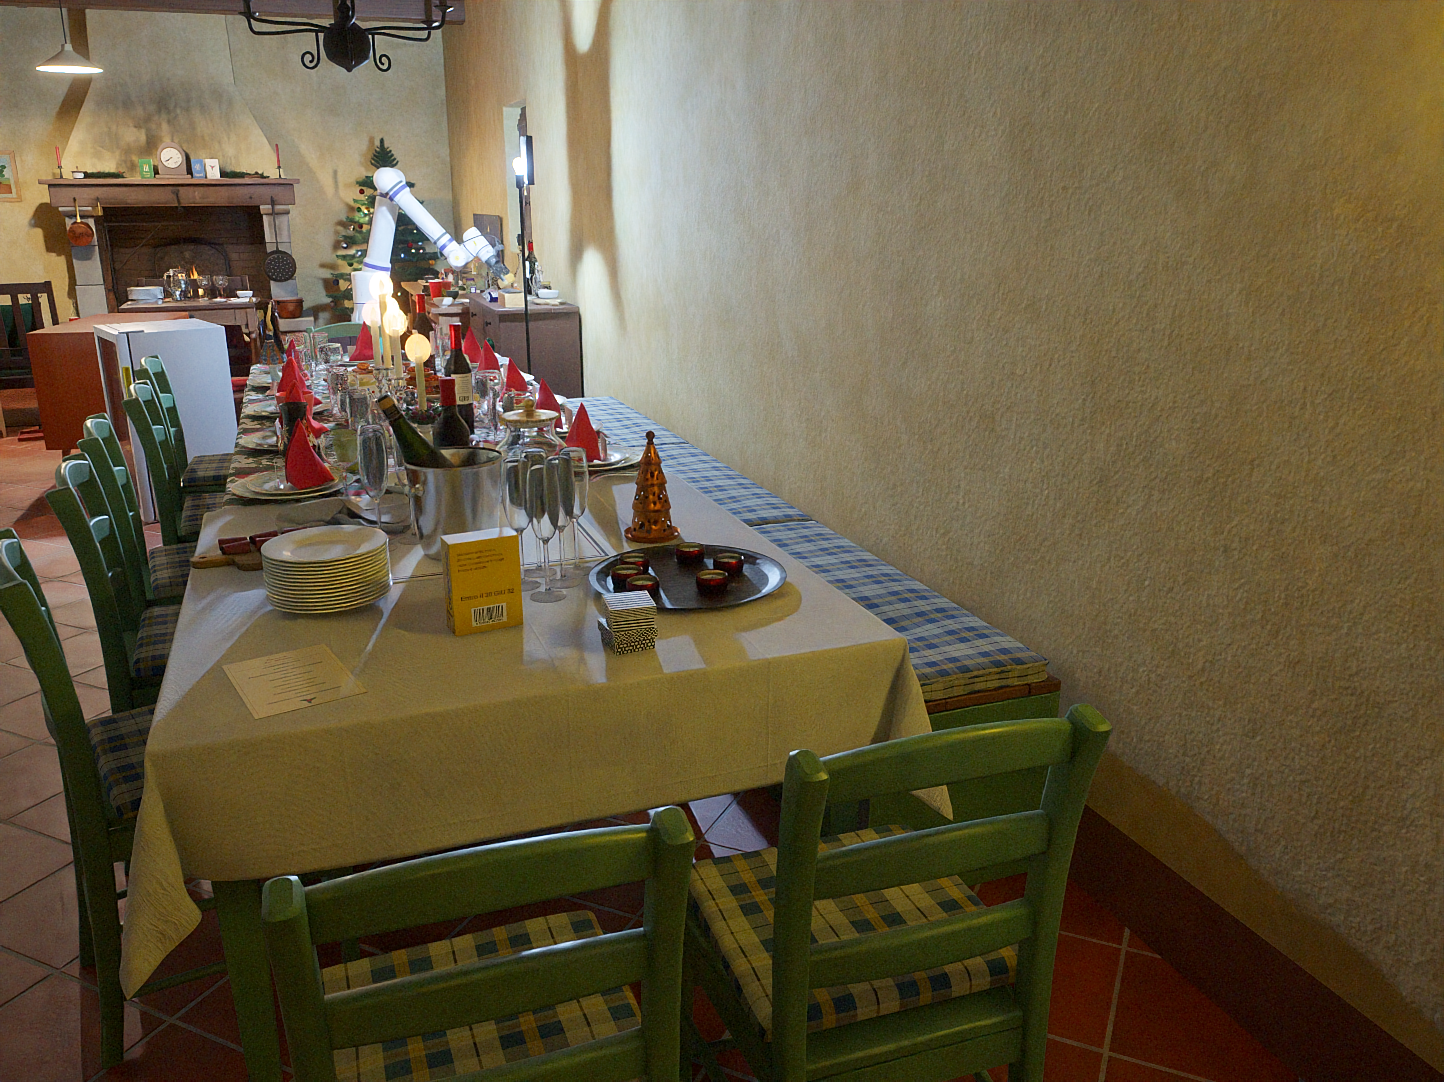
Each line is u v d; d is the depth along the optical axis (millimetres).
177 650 1674
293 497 2458
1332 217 1636
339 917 926
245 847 1444
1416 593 1571
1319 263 1665
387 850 1512
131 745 1958
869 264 2973
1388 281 1562
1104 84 2058
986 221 2454
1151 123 1957
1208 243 1864
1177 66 1886
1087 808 2332
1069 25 2131
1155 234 1977
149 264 9477
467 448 2179
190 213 9482
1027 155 2294
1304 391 1715
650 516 2191
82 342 5626
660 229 4612
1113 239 2080
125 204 8785
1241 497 1855
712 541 2206
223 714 1470
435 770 1506
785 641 1710
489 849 949
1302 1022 1844
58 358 5630
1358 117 1578
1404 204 1527
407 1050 1256
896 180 2796
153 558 2982
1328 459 1687
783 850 1173
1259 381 1795
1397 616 1603
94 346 5641
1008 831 1245
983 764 1169
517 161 5437
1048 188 2242
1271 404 1777
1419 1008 1632
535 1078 1059
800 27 3209
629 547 2170
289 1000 940
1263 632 1840
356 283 6356
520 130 7520
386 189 6259
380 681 1570
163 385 4049
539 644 1700
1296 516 1754
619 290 5291
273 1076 1602
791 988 1227
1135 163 2005
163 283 7311
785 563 2073
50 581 4296
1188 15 1851
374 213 6449
